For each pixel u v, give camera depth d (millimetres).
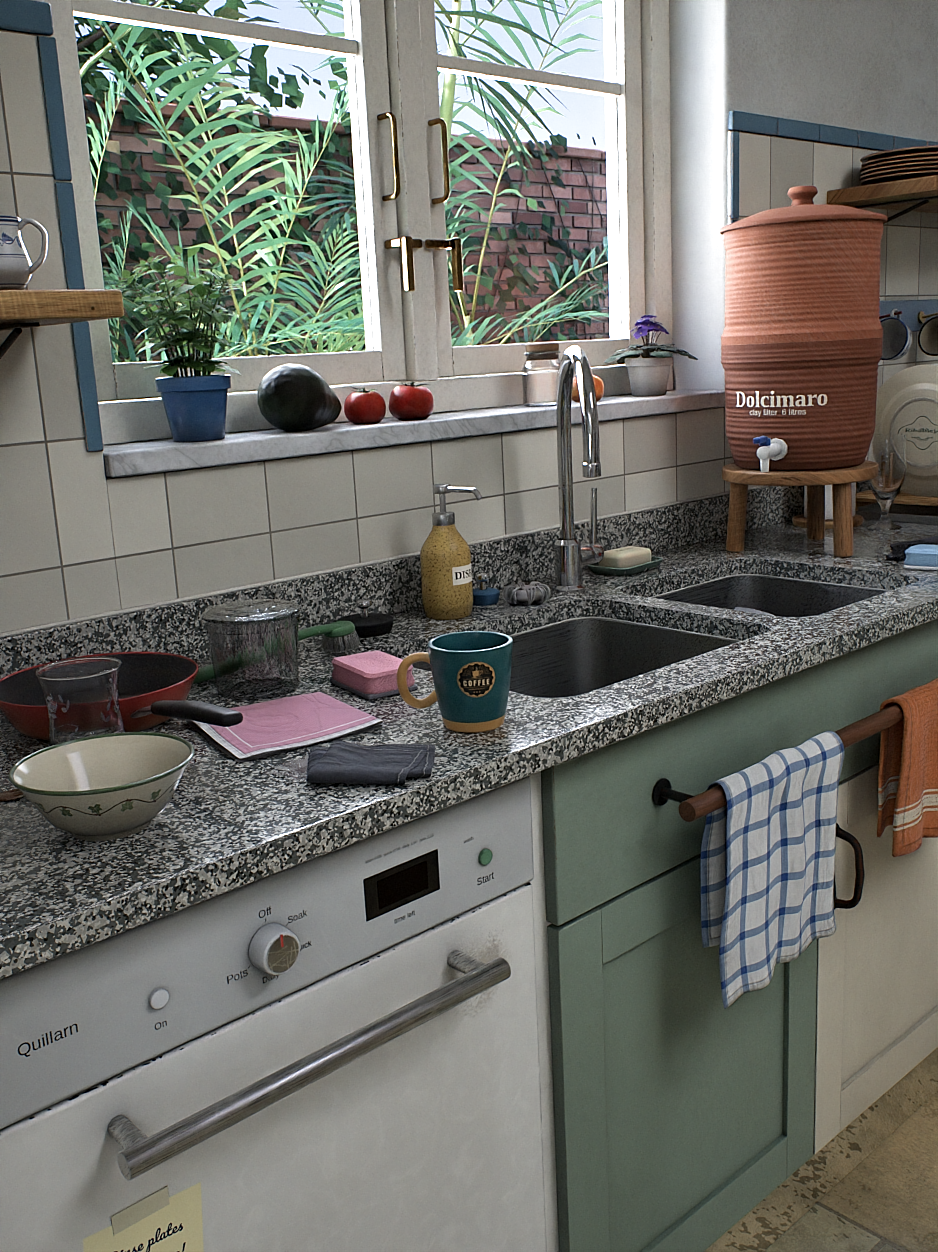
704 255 2300
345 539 1734
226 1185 1032
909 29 2589
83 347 1427
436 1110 1198
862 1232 1749
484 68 2010
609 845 1330
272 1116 1056
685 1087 1514
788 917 1457
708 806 1325
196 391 1565
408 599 1814
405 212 1904
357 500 1740
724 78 2199
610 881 1340
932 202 2505
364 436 1717
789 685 1539
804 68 2349
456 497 1870
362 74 1841
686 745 1404
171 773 980
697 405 2230
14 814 1064
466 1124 1231
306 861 1042
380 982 1123
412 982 1151
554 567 2024
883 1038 1879
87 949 909
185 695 1322
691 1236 1557
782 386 2001
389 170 1894
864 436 2044
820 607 2026
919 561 1922
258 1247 1066
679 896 1436
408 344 1959
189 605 1561
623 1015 1404
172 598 1557
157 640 1536
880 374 2686
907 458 2443
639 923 1388
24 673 1376
